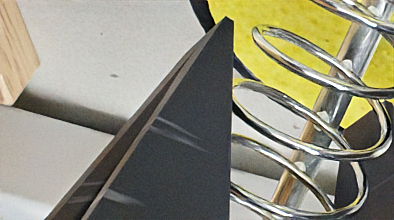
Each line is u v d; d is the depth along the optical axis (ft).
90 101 0.954
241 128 0.912
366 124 0.532
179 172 0.378
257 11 0.729
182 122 0.399
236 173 0.915
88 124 0.983
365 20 0.419
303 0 0.707
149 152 0.374
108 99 0.942
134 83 0.911
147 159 0.370
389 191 0.502
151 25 0.845
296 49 0.747
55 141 0.931
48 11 0.873
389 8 0.492
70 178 0.905
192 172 0.383
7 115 0.948
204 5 0.760
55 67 0.931
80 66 0.918
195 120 0.406
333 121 0.516
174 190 0.370
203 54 0.441
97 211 0.336
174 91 0.409
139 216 0.348
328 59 0.499
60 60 0.920
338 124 0.520
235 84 0.477
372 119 0.530
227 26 0.470
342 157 0.441
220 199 0.385
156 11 0.830
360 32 0.497
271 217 0.536
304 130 0.524
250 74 0.801
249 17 0.736
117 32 0.865
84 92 0.946
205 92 0.423
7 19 0.866
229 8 0.736
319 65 0.752
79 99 0.957
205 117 0.412
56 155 0.921
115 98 0.938
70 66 0.922
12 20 0.873
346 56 0.502
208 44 0.449
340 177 0.535
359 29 0.496
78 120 0.984
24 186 0.898
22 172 0.908
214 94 0.427
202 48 0.447
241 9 0.733
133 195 0.353
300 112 0.511
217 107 0.422
